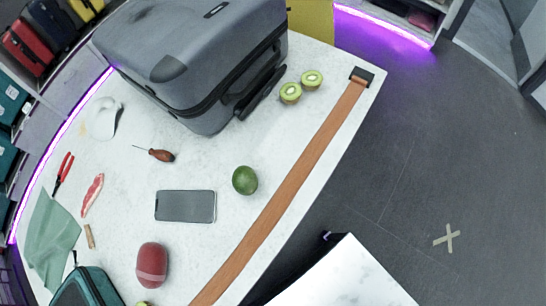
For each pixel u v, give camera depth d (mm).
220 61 339
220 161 445
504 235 710
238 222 392
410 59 1233
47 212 415
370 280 444
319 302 437
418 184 911
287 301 445
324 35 772
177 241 384
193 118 382
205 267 360
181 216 396
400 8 1192
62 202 438
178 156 459
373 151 1003
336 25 1411
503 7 1669
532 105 998
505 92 1072
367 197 918
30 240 388
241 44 359
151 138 487
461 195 853
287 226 381
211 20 312
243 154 447
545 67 707
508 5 1509
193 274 355
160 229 395
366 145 1019
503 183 827
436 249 774
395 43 1303
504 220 743
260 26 372
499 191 815
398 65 1215
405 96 1115
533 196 739
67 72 1044
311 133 452
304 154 430
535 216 685
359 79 483
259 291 798
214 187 423
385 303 413
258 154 444
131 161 467
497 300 566
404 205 881
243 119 463
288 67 533
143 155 470
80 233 398
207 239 382
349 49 1295
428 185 902
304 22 720
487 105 1042
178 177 439
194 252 373
